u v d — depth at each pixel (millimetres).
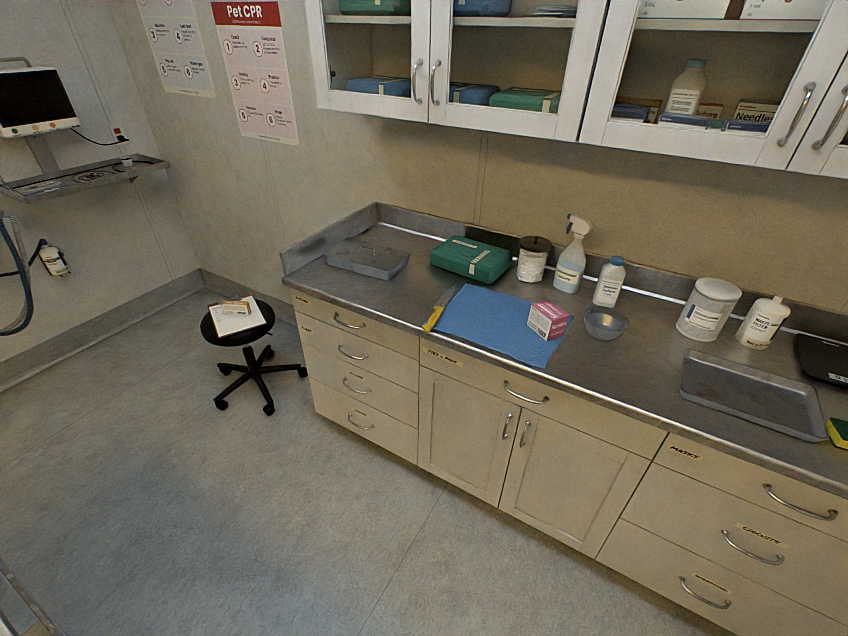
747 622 1277
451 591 1525
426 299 1448
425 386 1500
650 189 1336
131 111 2440
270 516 1745
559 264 1472
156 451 1998
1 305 2204
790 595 1141
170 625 1430
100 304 2624
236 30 1848
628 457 1185
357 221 1838
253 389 2336
